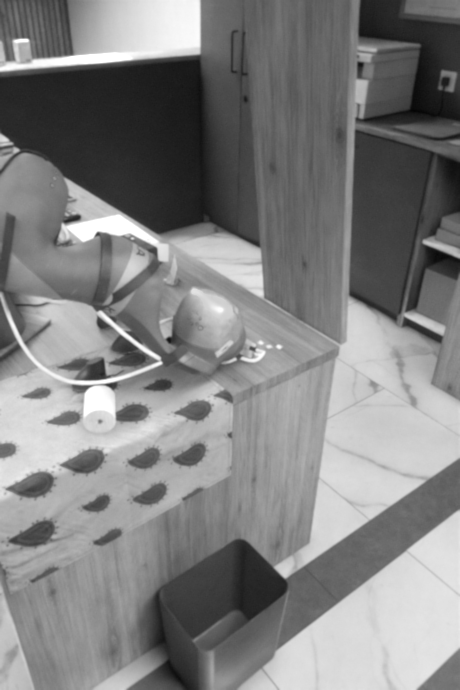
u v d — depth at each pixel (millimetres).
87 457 1136
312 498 1759
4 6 5265
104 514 1221
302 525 1799
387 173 2727
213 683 1386
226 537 1563
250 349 1295
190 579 1481
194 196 3974
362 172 2841
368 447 2258
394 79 2812
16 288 979
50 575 1213
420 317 2905
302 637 1624
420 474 2144
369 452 2235
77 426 1213
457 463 2194
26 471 1106
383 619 1673
